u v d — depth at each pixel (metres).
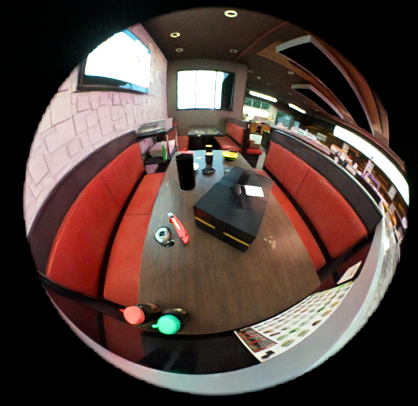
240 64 1.591
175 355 0.066
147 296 0.245
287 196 1.140
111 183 0.614
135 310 0.127
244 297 0.277
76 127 0.230
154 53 0.603
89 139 0.406
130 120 0.913
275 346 0.062
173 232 0.446
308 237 0.738
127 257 0.553
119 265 0.497
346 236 0.395
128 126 0.929
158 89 1.465
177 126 2.832
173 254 0.377
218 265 0.361
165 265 0.341
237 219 0.356
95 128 0.431
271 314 0.220
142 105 1.097
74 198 0.282
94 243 0.385
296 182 0.922
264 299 0.265
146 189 1.074
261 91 3.511
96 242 0.405
